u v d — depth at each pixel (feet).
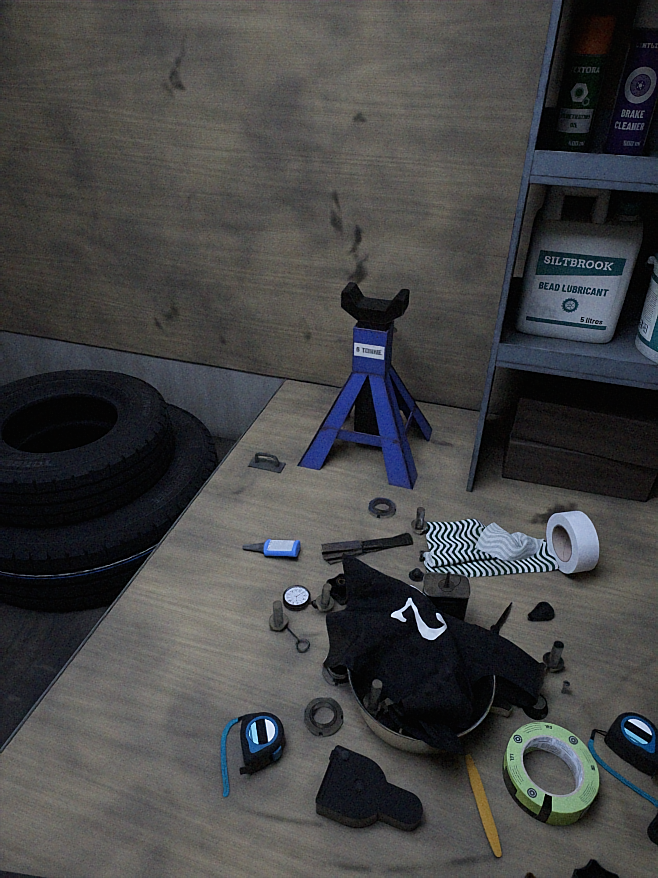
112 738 2.839
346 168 4.329
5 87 4.746
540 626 3.365
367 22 3.743
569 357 3.516
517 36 3.557
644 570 3.703
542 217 3.600
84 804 2.605
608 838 2.511
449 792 2.653
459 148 4.023
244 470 4.470
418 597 3.081
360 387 4.263
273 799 2.626
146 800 2.619
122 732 2.862
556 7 2.650
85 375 5.113
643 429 3.861
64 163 5.003
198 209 4.888
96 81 4.494
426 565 3.711
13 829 2.524
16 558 4.120
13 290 5.992
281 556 3.778
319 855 2.454
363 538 3.910
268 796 2.635
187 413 5.558
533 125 2.924
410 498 4.228
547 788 2.670
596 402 4.029
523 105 3.761
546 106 3.728
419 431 4.891
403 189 4.298
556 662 3.103
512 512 4.118
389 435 4.274
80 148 4.874
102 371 5.181
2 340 6.464
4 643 4.248
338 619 3.126
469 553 3.731
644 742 2.719
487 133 3.918
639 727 2.776
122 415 4.765
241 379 5.769
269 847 2.476
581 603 3.496
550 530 3.754
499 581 3.625
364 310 3.970
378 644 2.954
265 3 3.847
